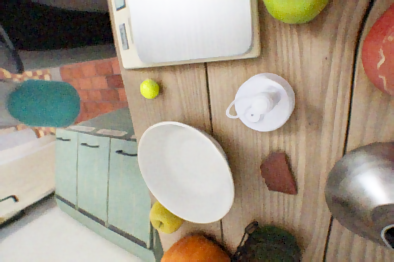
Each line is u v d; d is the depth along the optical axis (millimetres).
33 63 682
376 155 216
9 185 1371
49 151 1946
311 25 216
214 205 330
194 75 312
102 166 945
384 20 170
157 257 826
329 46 214
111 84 1803
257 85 246
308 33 220
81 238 1016
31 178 1417
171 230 386
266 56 253
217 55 253
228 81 288
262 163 307
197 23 251
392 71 124
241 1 217
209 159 343
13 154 2249
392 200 203
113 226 909
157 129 318
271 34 241
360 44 201
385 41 142
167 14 266
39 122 82
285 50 240
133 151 844
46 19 662
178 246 406
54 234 1055
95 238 1013
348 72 214
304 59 233
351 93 231
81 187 1037
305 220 304
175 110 354
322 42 217
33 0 630
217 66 289
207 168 352
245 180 333
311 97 243
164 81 343
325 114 242
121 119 1286
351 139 235
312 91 241
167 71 333
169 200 366
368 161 220
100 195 955
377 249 267
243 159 321
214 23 241
